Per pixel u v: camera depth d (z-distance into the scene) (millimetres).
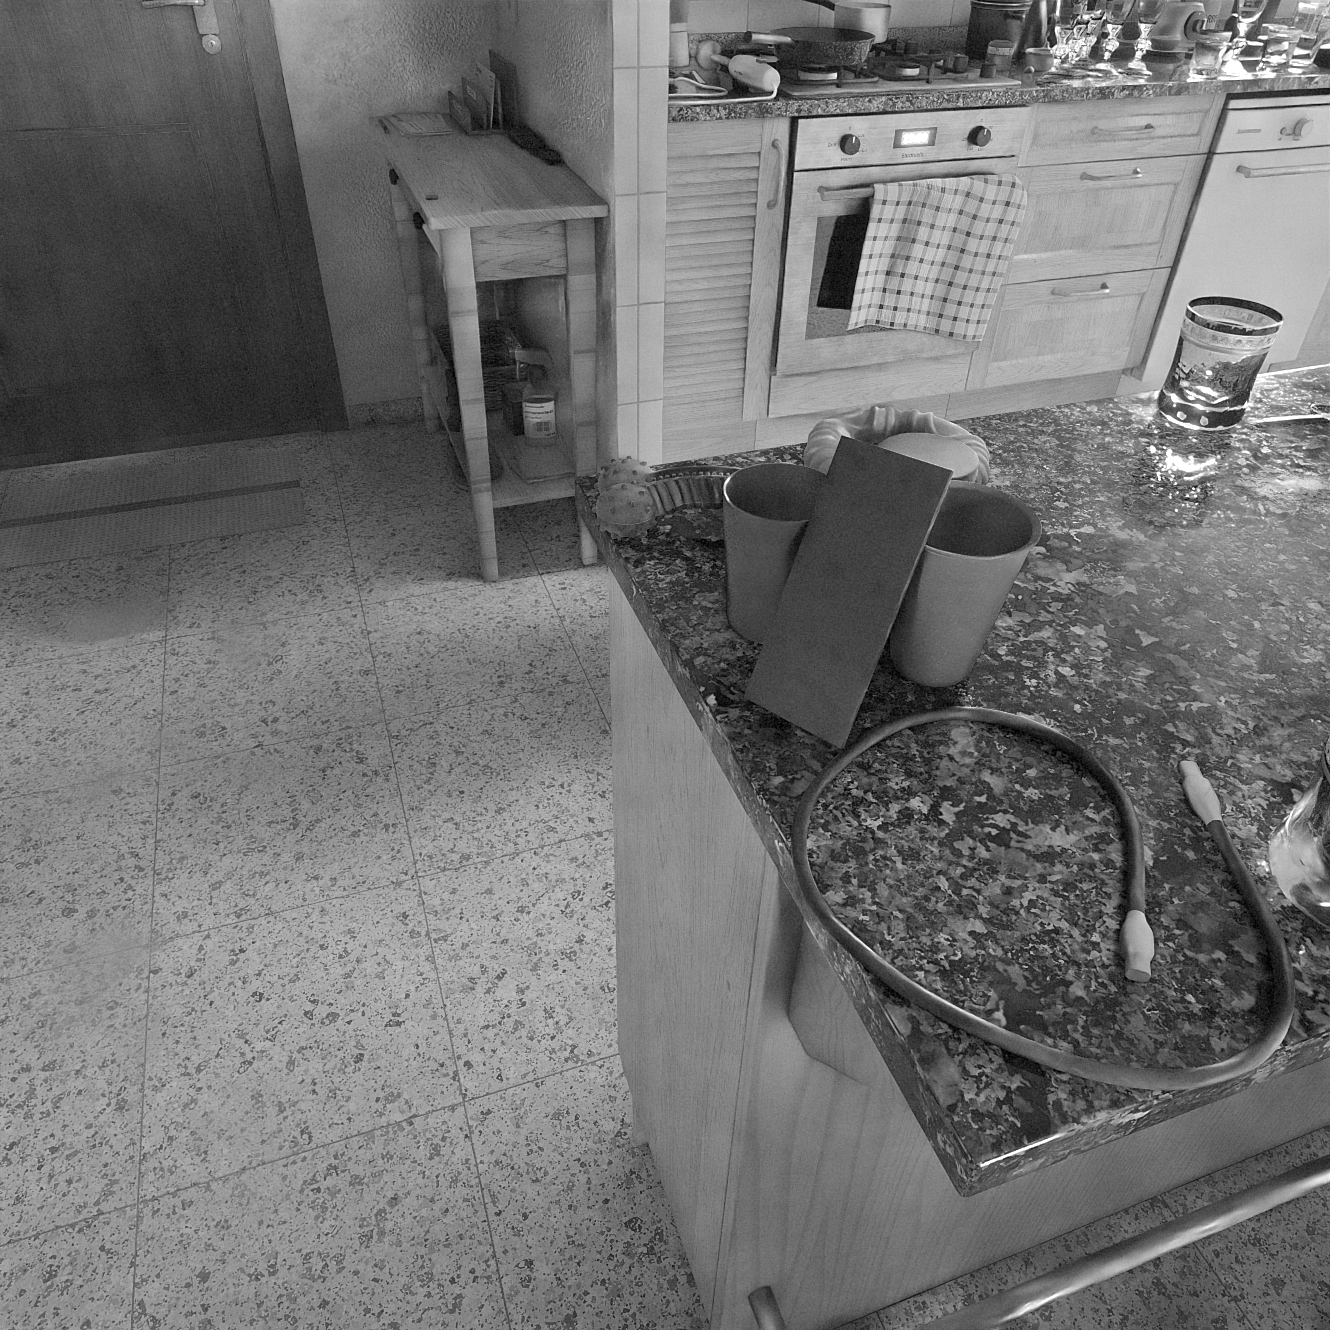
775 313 2532
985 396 2963
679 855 809
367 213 2614
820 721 571
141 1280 1187
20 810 1758
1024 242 2631
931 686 616
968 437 814
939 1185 997
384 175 2575
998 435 887
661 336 2056
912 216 2382
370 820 1754
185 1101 1357
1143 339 2950
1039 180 2535
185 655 2101
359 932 1573
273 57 2344
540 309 2617
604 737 1929
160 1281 1187
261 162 2468
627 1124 1343
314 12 2329
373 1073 1393
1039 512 783
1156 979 457
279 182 2496
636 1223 1246
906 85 2323
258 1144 1314
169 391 2708
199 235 2516
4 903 1604
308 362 2783
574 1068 1405
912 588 572
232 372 2728
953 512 607
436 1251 1218
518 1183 1281
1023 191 2439
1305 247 2927
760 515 652
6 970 1509
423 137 2294
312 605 2246
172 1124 1332
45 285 2470
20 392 2586
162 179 2421
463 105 2335
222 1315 1161
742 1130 789
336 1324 1156
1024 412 925
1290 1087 1197
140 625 2178
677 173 2241
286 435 2889
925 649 594
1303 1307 1187
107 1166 1289
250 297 2638
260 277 2618
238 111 2392
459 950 1551
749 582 617
